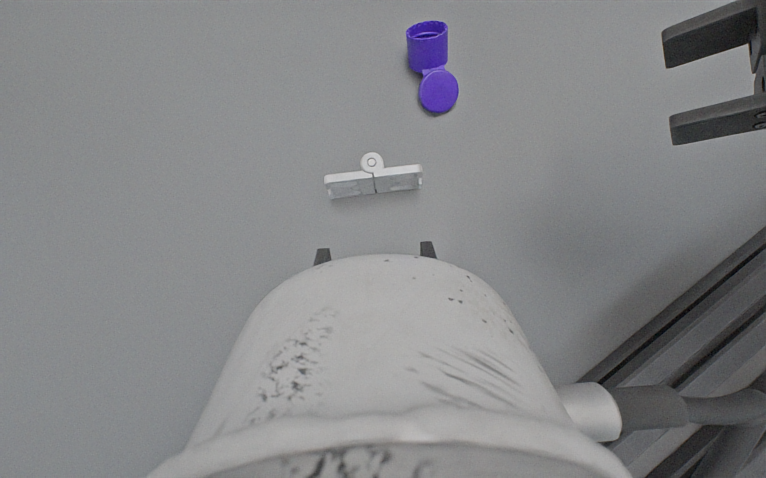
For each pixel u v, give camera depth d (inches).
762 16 3.46
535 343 7.76
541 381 2.29
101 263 8.49
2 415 7.82
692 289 7.71
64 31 9.99
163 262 8.44
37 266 8.53
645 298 7.88
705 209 8.27
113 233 8.64
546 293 7.98
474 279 3.13
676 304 7.60
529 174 8.60
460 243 8.29
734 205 8.26
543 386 2.25
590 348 7.70
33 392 7.90
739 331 6.65
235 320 8.09
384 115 9.08
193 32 9.83
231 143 9.06
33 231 8.73
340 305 2.52
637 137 8.71
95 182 8.95
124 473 7.48
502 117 8.95
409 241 8.35
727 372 6.41
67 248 8.60
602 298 7.92
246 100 9.31
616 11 9.51
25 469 7.57
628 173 8.52
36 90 9.60
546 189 8.51
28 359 8.06
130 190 8.87
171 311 8.19
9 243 8.68
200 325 8.09
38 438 7.69
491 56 9.34
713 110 3.65
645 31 9.34
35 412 7.81
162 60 9.67
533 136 8.81
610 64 9.17
